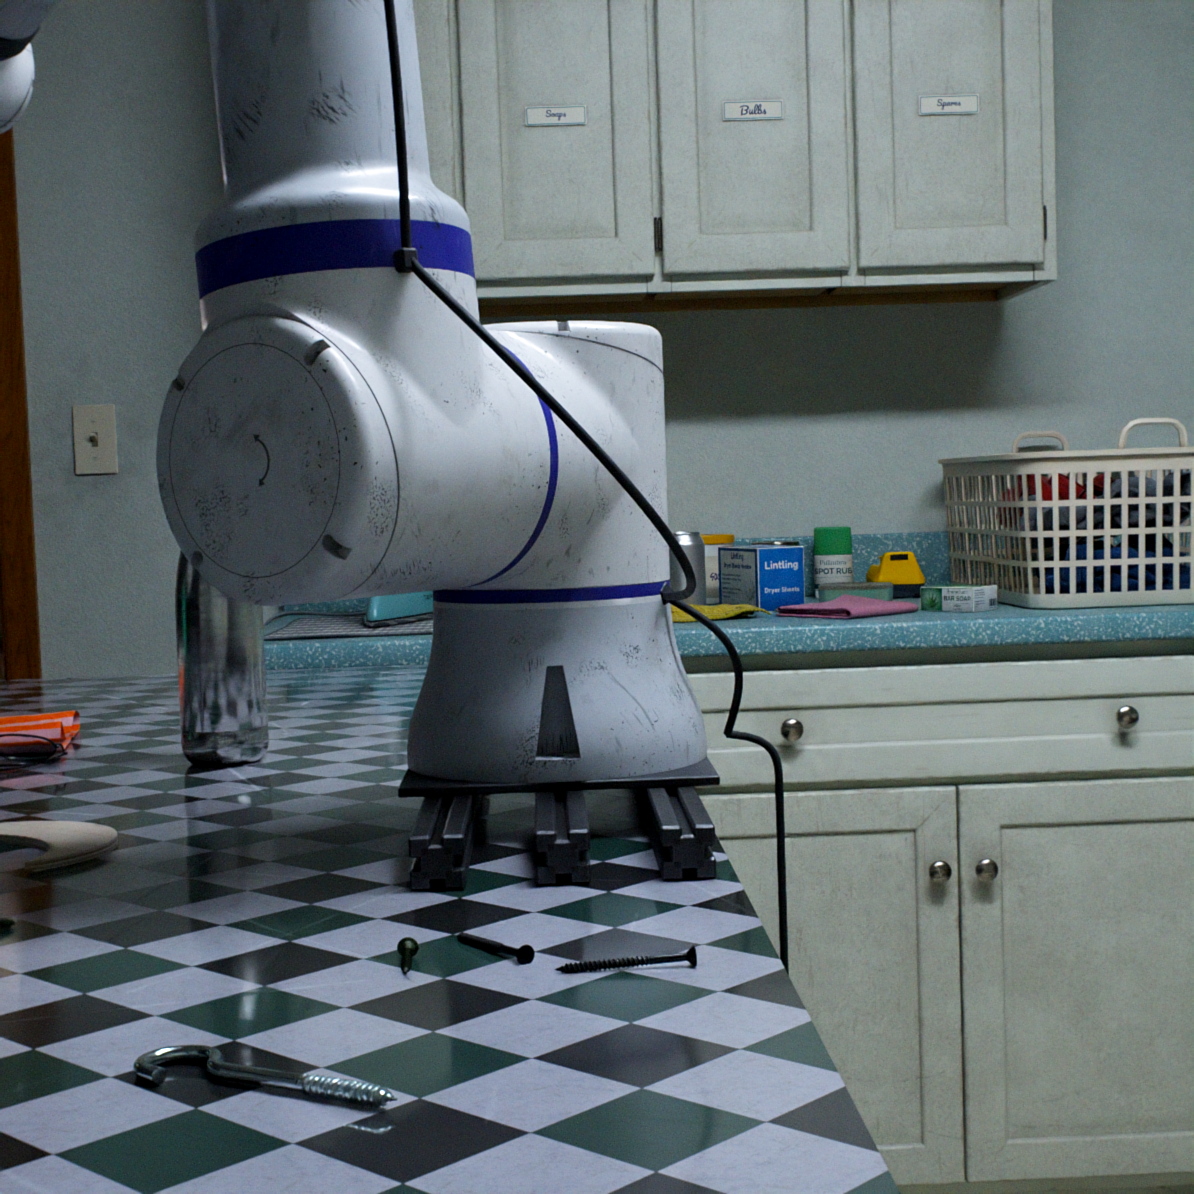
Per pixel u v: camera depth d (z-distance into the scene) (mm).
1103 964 2442
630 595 1136
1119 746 2423
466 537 1014
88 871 1060
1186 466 2481
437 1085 653
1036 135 2662
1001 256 2671
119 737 1675
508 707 1113
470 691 1128
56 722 1585
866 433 3002
